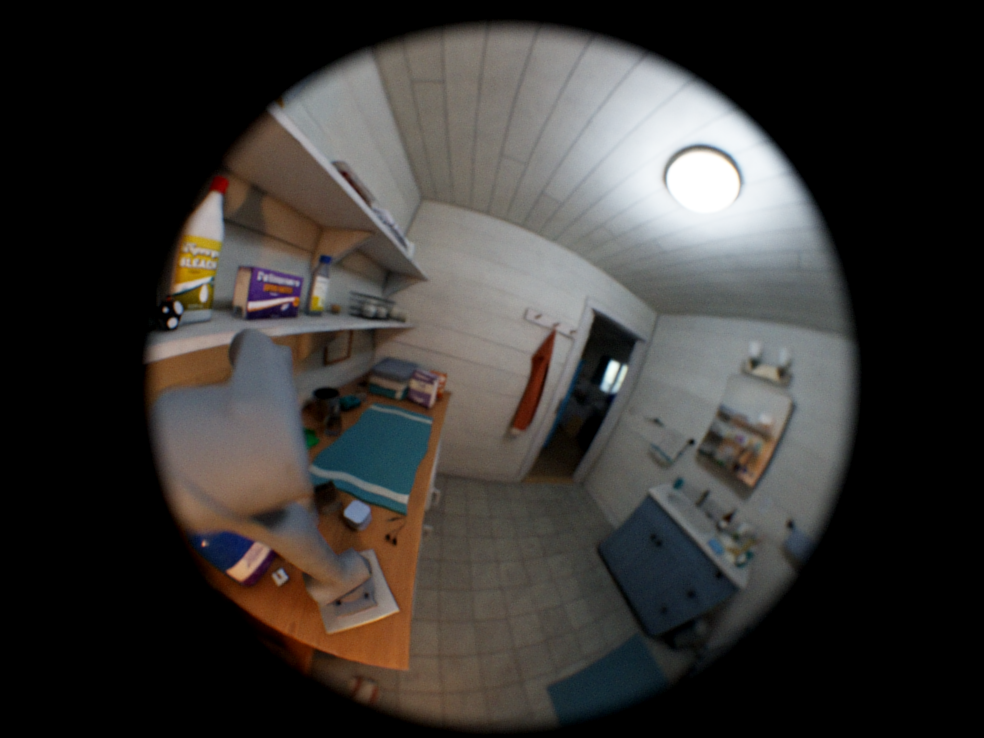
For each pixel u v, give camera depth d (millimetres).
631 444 1593
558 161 465
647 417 1495
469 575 769
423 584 622
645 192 431
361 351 1029
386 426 728
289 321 252
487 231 1107
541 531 1258
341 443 511
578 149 368
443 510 1224
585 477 2090
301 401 538
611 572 860
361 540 266
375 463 514
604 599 638
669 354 1387
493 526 1215
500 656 293
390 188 577
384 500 401
